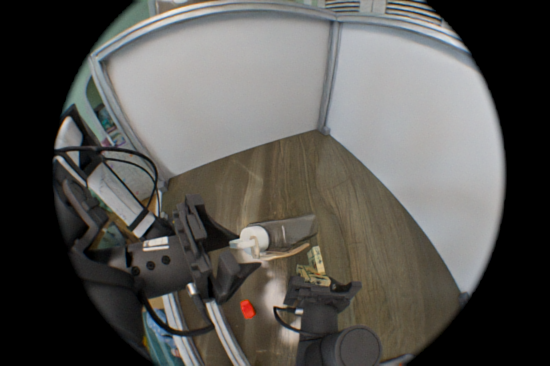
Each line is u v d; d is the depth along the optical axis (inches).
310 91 24.59
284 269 14.44
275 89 21.64
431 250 13.16
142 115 14.06
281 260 15.13
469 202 8.03
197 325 9.39
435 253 12.66
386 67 13.42
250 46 15.05
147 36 7.78
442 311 6.46
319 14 12.86
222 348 7.95
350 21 12.54
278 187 21.91
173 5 39.91
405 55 10.12
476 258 5.91
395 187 19.61
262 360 7.36
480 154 6.01
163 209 19.04
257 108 22.81
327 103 26.42
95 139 5.56
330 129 30.09
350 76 19.64
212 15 9.82
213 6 8.54
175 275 3.48
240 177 23.28
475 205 7.17
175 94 15.03
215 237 6.97
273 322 10.50
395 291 11.02
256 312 11.21
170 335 19.64
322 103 27.14
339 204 19.75
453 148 9.32
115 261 2.31
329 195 20.80
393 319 8.70
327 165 24.80
